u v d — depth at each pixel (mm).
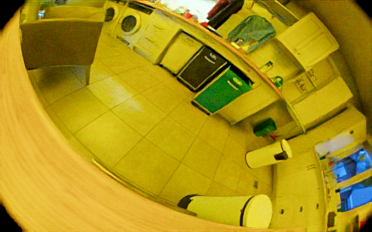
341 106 1261
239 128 1979
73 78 830
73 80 823
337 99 1064
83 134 695
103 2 1143
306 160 1409
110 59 1253
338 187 792
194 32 1166
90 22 394
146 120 1102
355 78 793
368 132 706
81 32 419
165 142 1082
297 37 903
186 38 1297
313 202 750
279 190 1387
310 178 1103
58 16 327
